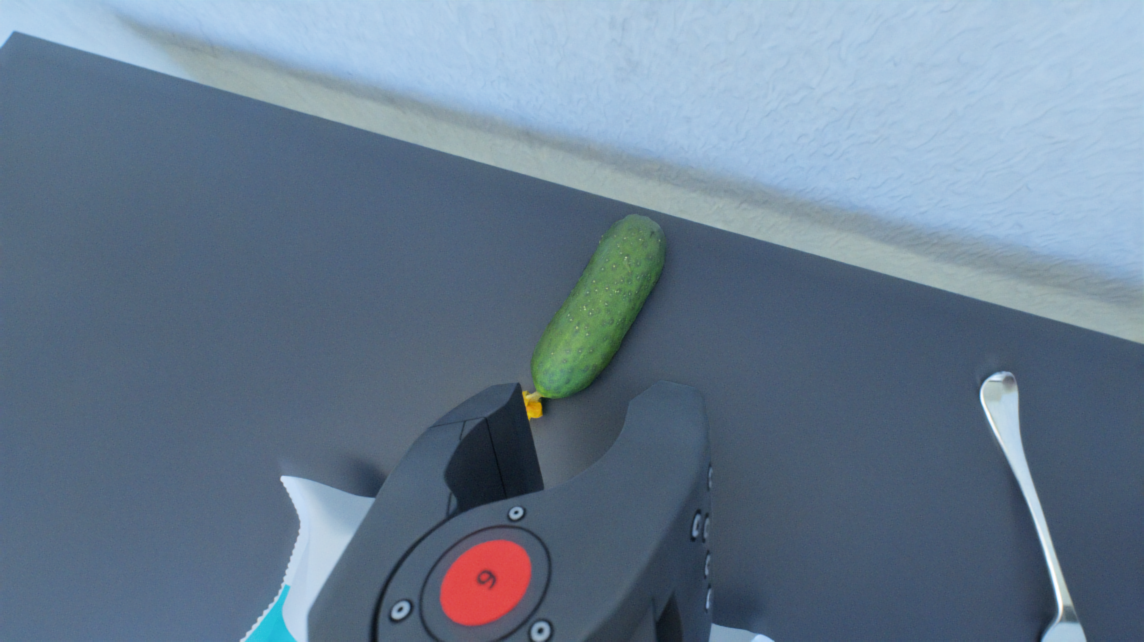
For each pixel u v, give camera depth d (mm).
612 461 115
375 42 381
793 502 282
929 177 297
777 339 308
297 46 432
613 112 351
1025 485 265
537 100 372
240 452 329
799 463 287
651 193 441
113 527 325
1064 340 288
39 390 359
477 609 83
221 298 363
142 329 364
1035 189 277
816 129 294
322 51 424
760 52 258
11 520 335
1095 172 252
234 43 472
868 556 270
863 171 313
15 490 340
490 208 357
